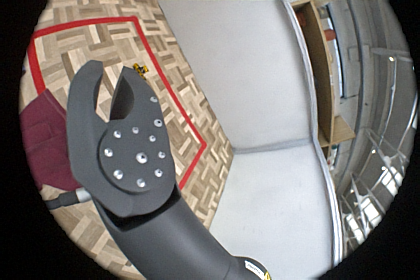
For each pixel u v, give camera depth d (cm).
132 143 5.9
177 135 52.8
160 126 8.3
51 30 11.5
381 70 151.5
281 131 76.3
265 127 78.1
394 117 128.6
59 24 13.5
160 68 52.9
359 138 265.9
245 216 48.8
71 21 17.3
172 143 49.1
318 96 97.5
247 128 82.9
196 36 63.5
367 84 195.2
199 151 62.4
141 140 6.5
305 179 51.1
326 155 94.0
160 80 51.6
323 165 48.4
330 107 73.4
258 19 49.9
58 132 14.2
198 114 70.2
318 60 73.5
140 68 39.9
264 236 35.3
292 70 56.5
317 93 98.5
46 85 12.5
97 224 14.0
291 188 51.2
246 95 71.6
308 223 30.9
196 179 54.3
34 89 9.1
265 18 48.7
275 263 21.3
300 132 71.6
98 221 14.8
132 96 8.3
